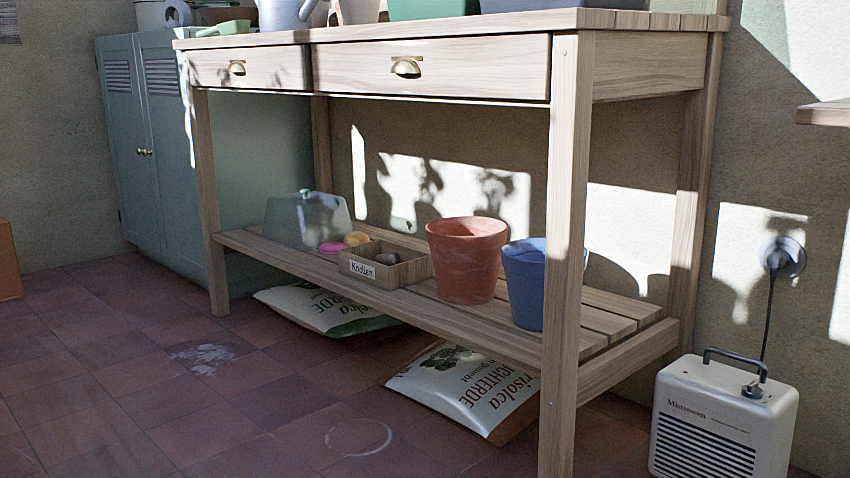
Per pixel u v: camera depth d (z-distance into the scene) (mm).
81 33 2548
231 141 2113
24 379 1707
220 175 2110
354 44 1276
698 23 1120
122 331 1999
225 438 1422
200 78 1814
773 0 1149
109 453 1376
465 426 1407
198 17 2810
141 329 2011
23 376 1724
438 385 1488
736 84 1224
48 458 1363
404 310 1376
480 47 1039
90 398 1603
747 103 1216
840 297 1165
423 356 1630
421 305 1402
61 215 2625
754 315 1286
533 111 1586
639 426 1435
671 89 1141
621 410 1500
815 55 1118
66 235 2652
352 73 1299
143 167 2438
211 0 2299
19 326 2054
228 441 1410
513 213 1700
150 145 2328
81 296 2307
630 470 1284
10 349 1889
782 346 1258
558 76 951
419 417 1489
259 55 1552
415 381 1539
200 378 1693
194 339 1931
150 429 1463
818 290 1190
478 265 1359
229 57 1665
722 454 1106
